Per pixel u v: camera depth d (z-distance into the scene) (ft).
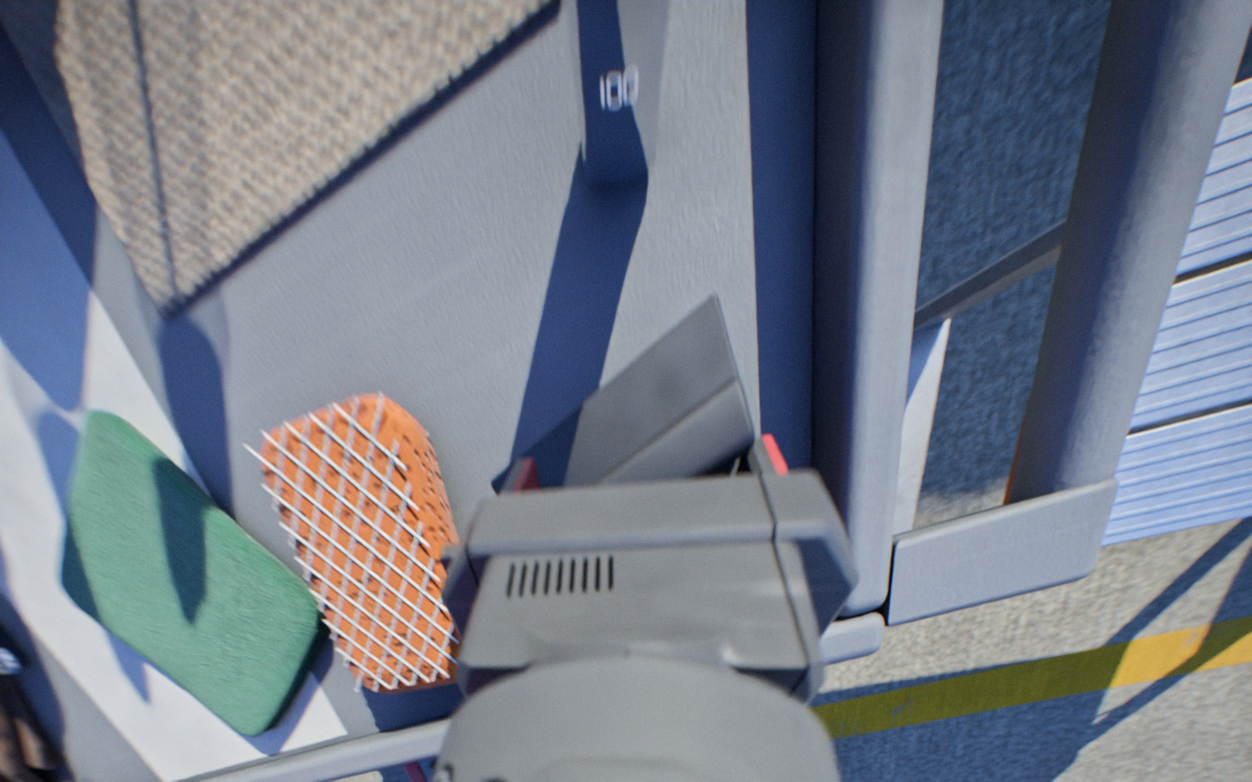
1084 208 0.400
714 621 0.253
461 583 0.347
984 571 0.518
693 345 0.437
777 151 0.434
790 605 0.250
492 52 0.429
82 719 1.004
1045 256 1.219
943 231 1.968
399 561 0.583
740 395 0.384
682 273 0.487
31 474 0.722
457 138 0.462
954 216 1.941
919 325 1.605
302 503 0.564
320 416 0.519
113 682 0.930
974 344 2.134
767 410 0.537
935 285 2.055
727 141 0.435
